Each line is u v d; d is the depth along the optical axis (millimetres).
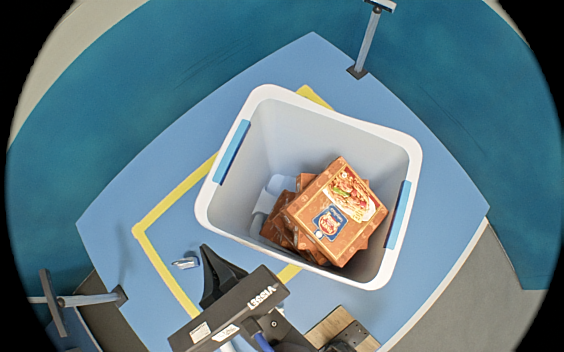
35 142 516
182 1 607
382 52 1446
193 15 692
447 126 1407
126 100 781
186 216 731
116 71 645
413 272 683
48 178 666
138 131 959
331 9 1142
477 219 720
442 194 745
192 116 818
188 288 676
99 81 615
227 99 833
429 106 1438
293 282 684
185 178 762
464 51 914
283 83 848
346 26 1382
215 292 262
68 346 1042
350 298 669
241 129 427
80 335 1089
